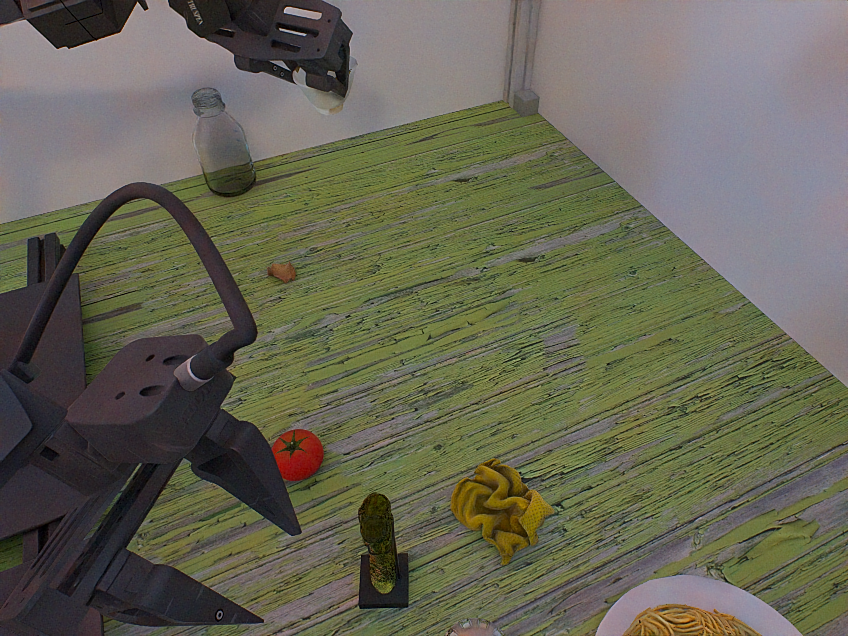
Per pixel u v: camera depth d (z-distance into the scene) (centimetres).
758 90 73.0
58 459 27.4
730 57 75.2
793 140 70.8
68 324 77.9
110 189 103.2
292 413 73.6
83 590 25.9
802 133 69.5
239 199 103.0
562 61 107.8
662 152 91.7
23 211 99.6
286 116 107.3
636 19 87.9
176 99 97.5
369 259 92.2
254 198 103.1
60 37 40.1
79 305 80.2
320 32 47.7
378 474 67.9
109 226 98.7
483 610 58.0
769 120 73.0
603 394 74.7
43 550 28.5
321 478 67.7
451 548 62.1
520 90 120.9
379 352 79.8
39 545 59.1
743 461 68.2
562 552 61.6
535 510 60.9
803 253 74.4
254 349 80.5
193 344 23.9
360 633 56.8
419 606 58.4
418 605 58.4
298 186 105.3
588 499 65.4
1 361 73.9
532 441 70.4
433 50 110.4
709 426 71.3
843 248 69.3
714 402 73.6
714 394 74.4
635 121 95.0
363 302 86.0
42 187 98.3
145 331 83.0
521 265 90.7
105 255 93.8
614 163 103.3
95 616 53.9
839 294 71.7
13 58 84.6
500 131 116.3
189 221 23.3
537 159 109.6
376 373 77.5
